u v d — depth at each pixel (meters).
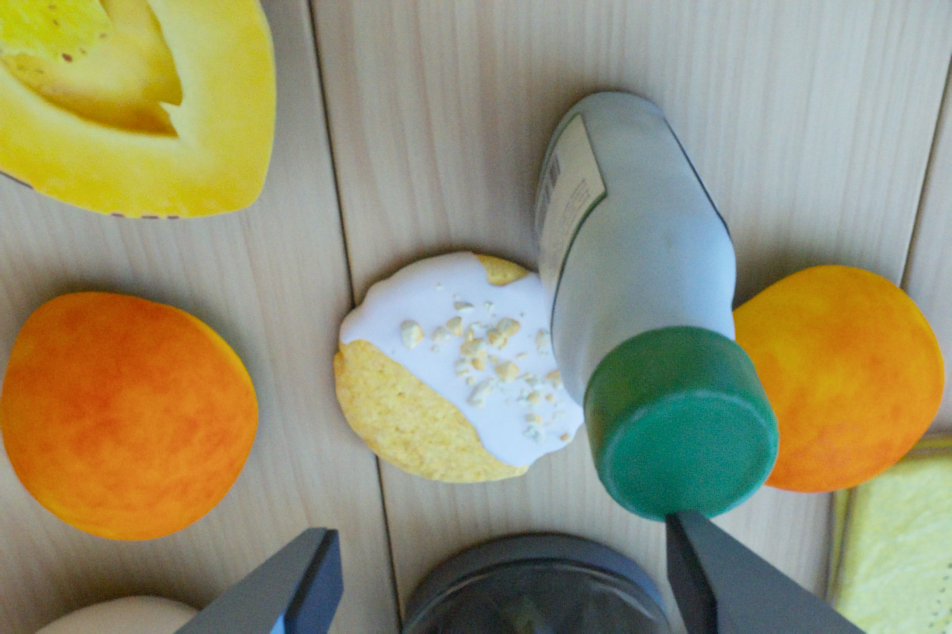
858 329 0.241
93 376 0.240
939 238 0.265
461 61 0.234
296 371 0.283
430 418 0.279
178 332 0.253
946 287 0.274
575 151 0.215
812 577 0.340
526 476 0.309
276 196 0.252
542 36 0.231
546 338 0.262
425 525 0.320
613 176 0.193
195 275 0.264
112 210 0.213
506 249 0.263
